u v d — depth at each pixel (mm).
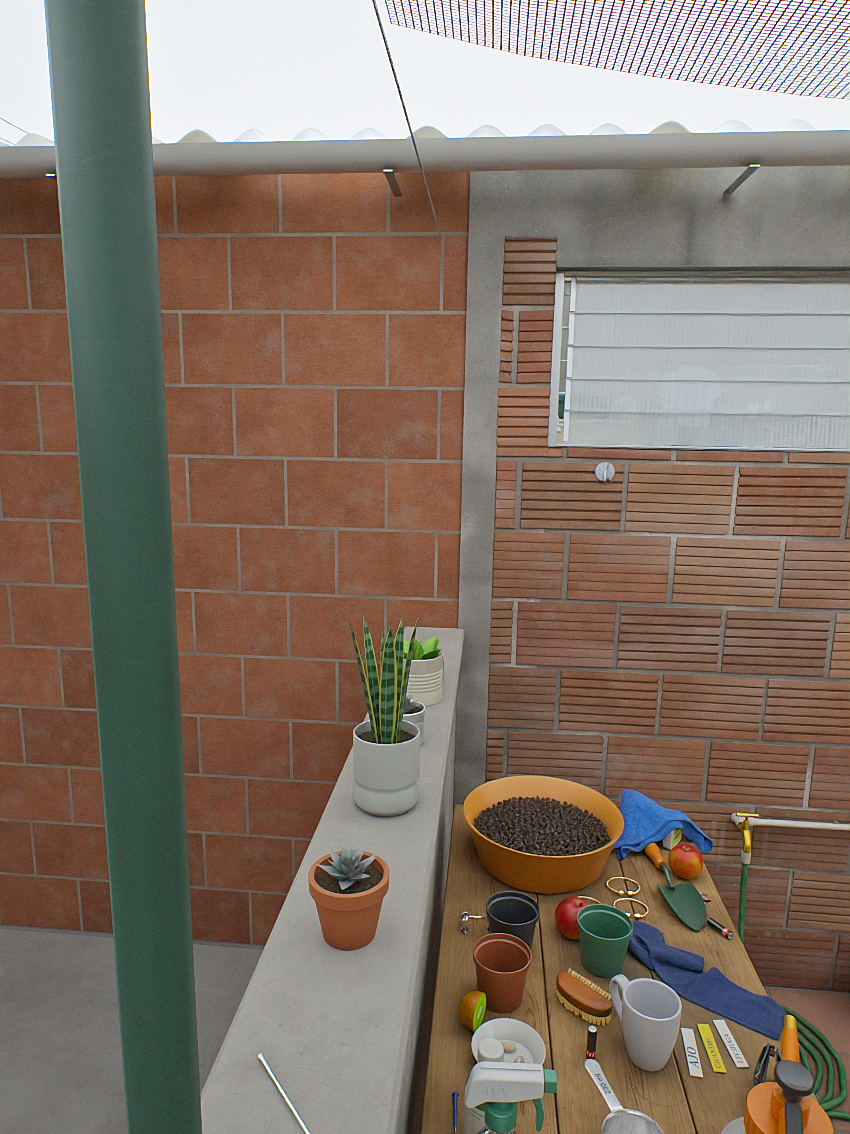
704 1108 1055
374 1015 815
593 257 2109
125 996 372
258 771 2529
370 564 2352
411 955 908
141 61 302
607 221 2087
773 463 2175
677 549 2244
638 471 2210
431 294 2178
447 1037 1168
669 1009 1139
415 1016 1170
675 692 2334
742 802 2380
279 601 2404
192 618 2443
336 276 2192
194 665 2475
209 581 2413
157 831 355
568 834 1612
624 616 2299
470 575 2320
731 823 2400
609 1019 1205
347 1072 744
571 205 2087
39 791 2622
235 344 2258
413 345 2210
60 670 2523
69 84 290
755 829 2394
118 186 299
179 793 365
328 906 887
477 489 2266
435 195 2124
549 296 2138
